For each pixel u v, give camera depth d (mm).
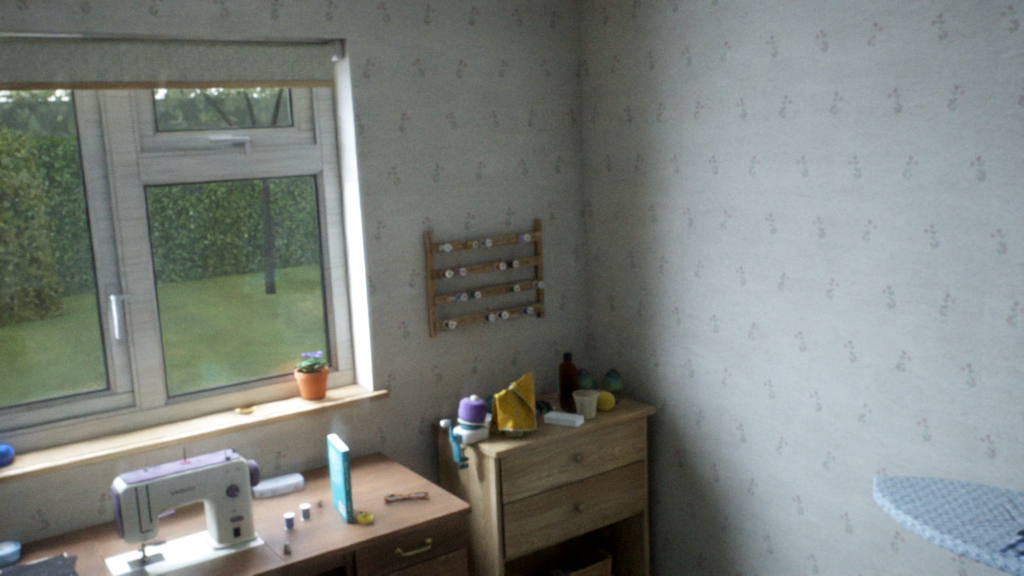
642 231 3325
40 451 2670
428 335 3244
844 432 2724
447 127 3186
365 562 2519
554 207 3495
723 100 2932
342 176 3107
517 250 3420
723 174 2973
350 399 3065
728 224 2985
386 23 3007
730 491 3140
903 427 2560
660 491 3438
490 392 3429
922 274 2450
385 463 3050
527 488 3066
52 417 2717
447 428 3193
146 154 2760
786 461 2920
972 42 2258
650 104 3204
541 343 3539
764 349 2932
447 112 3178
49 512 2599
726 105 2924
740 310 2993
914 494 2247
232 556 2420
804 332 2794
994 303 2301
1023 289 2238
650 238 3296
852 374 2674
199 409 2944
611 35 3319
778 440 2936
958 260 2363
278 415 2924
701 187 3060
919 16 2360
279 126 3021
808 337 2784
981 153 2277
